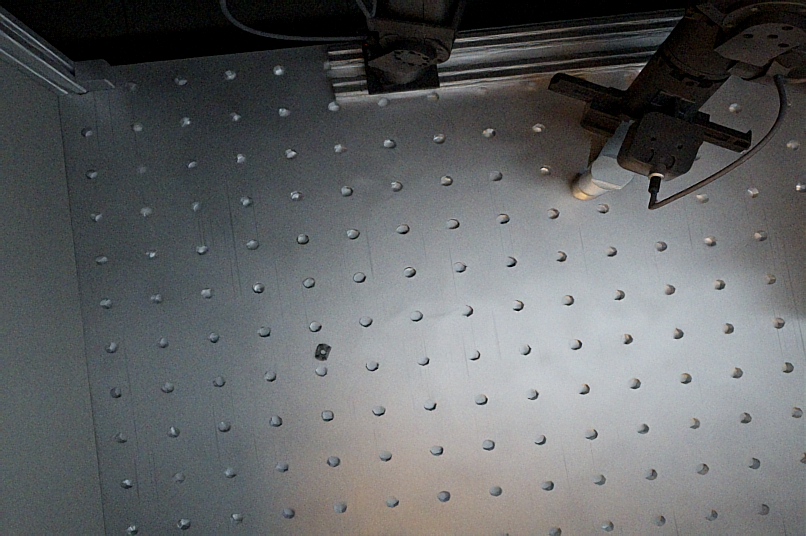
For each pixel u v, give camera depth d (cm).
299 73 72.3
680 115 53.4
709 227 70.7
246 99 72.0
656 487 68.4
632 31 70.5
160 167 71.4
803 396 69.2
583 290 70.2
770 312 70.0
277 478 68.6
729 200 71.0
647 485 68.5
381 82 68.4
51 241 66.0
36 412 58.9
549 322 69.9
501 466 68.6
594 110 56.8
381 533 68.1
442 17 52.7
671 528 68.1
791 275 70.3
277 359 69.6
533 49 72.4
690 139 50.3
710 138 58.2
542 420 69.0
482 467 68.6
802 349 69.6
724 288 70.2
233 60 72.4
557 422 69.0
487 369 69.5
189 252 70.6
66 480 62.2
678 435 68.9
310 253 70.6
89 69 69.6
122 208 71.0
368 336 69.8
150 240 70.7
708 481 68.5
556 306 70.0
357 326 69.9
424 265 70.4
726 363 69.5
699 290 70.2
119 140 71.7
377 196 71.1
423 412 69.1
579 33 70.5
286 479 68.6
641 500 68.3
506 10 145.6
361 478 68.6
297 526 68.2
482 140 71.6
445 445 68.8
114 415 69.1
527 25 72.7
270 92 72.1
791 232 70.7
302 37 57.5
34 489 56.9
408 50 57.3
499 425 69.0
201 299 70.2
